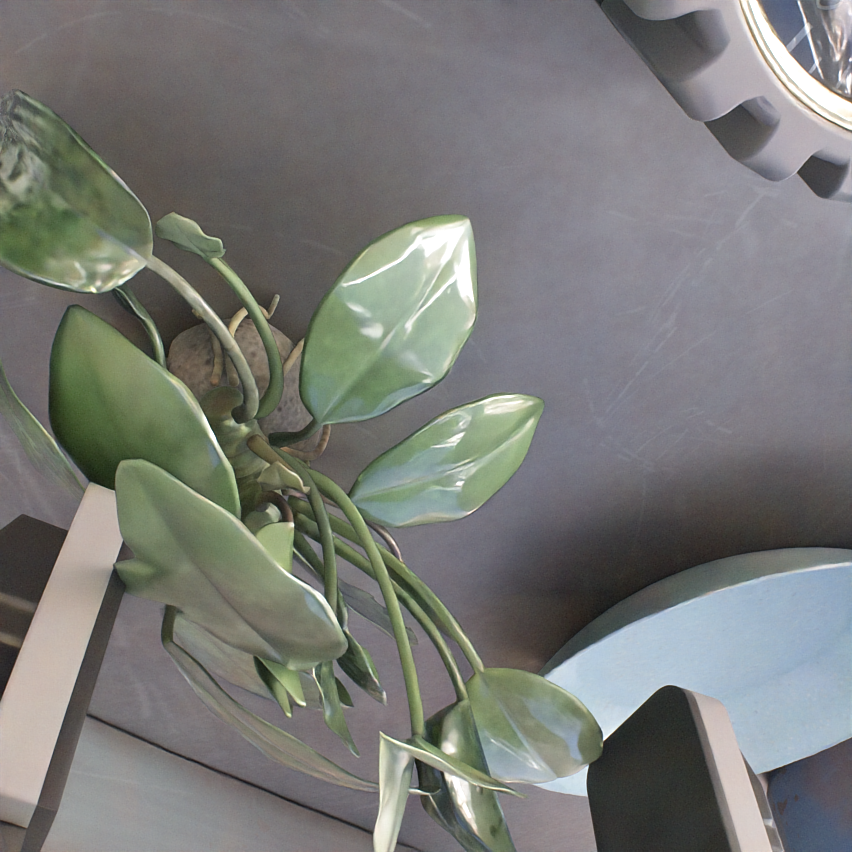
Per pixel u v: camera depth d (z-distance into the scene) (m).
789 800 0.292
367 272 0.101
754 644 0.223
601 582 0.198
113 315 0.128
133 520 0.071
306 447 0.132
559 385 0.150
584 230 0.127
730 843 0.090
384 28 0.102
